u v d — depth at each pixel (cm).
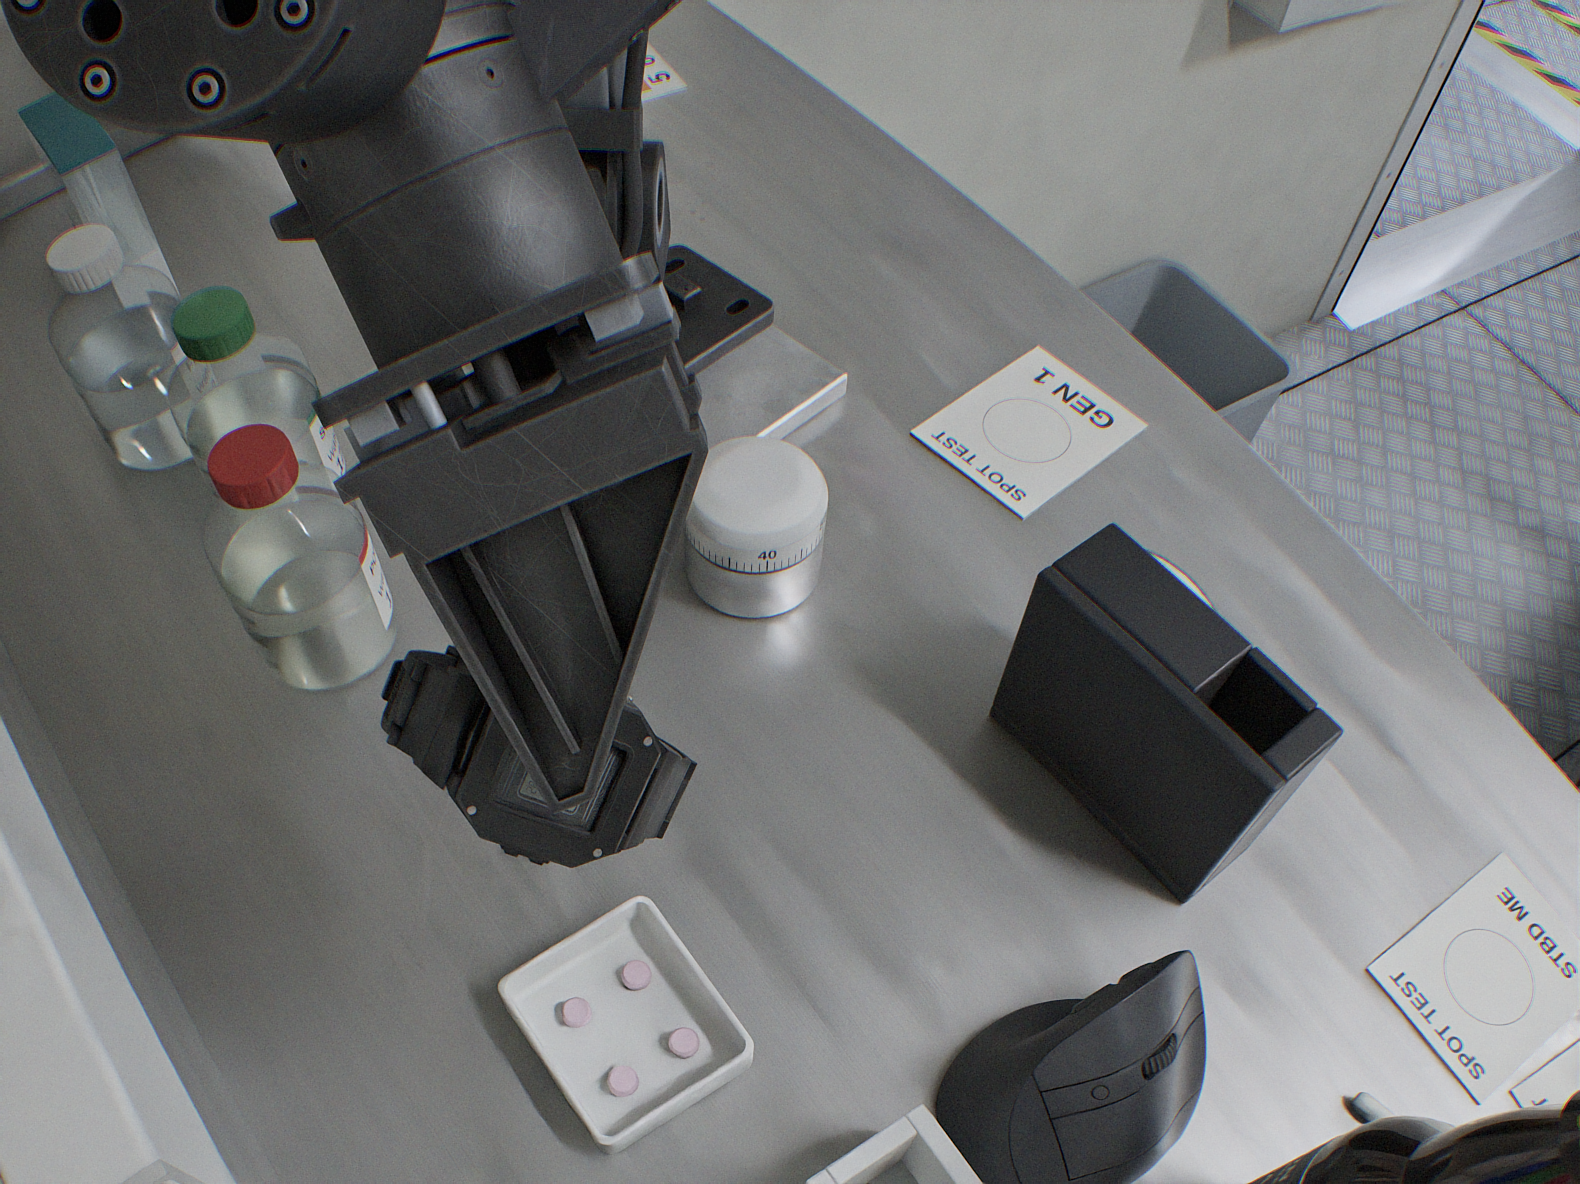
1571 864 52.5
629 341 25.6
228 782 53.6
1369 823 52.9
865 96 99.4
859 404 59.8
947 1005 50.5
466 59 21.6
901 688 54.8
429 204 22.8
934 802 53.1
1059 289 62.6
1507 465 172.0
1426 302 182.7
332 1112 49.3
